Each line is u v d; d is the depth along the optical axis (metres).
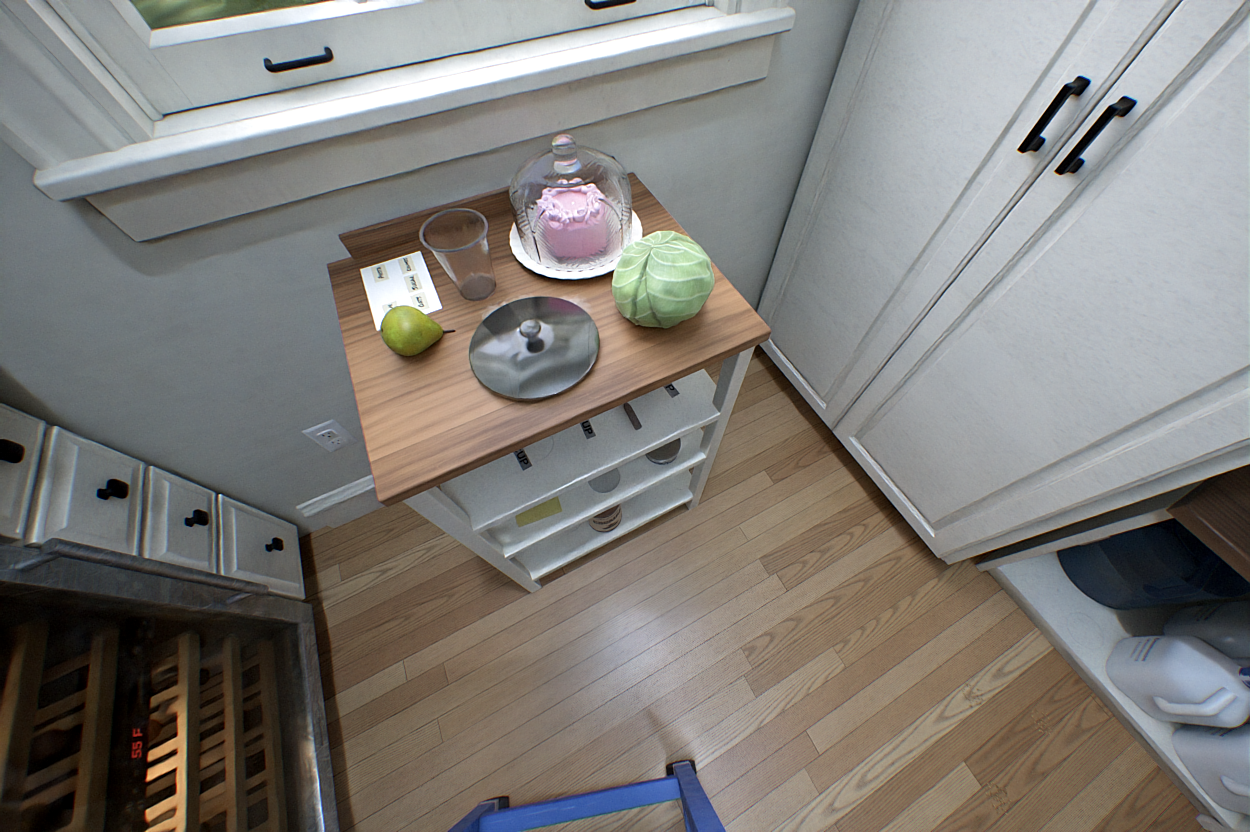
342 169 0.657
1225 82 0.495
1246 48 0.475
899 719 1.122
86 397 0.752
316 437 1.061
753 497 1.424
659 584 1.287
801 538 1.357
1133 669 1.048
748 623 1.235
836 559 1.325
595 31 0.720
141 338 0.722
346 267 0.739
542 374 0.604
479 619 1.238
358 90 0.616
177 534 0.859
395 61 0.645
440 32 0.643
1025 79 0.647
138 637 0.772
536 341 0.625
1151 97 0.547
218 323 0.760
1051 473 0.849
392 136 0.655
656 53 0.712
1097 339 0.693
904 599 1.268
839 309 1.165
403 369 0.631
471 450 0.565
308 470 1.144
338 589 1.278
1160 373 0.642
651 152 0.897
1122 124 0.577
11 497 0.626
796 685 1.159
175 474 0.960
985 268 0.799
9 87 0.465
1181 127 0.536
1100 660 1.126
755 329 0.671
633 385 0.617
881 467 1.278
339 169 0.655
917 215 0.874
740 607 1.256
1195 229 0.558
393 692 1.149
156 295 0.685
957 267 0.845
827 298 1.188
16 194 0.535
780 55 0.865
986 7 0.654
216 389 0.852
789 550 1.338
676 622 1.236
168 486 0.886
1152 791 1.051
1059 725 1.116
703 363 0.647
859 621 1.238
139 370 0.759
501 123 0.710
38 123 0.493
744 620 1.239
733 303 0.699
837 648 1.204
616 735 1.104
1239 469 0.834
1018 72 0.651
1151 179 0.575
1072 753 1.087
